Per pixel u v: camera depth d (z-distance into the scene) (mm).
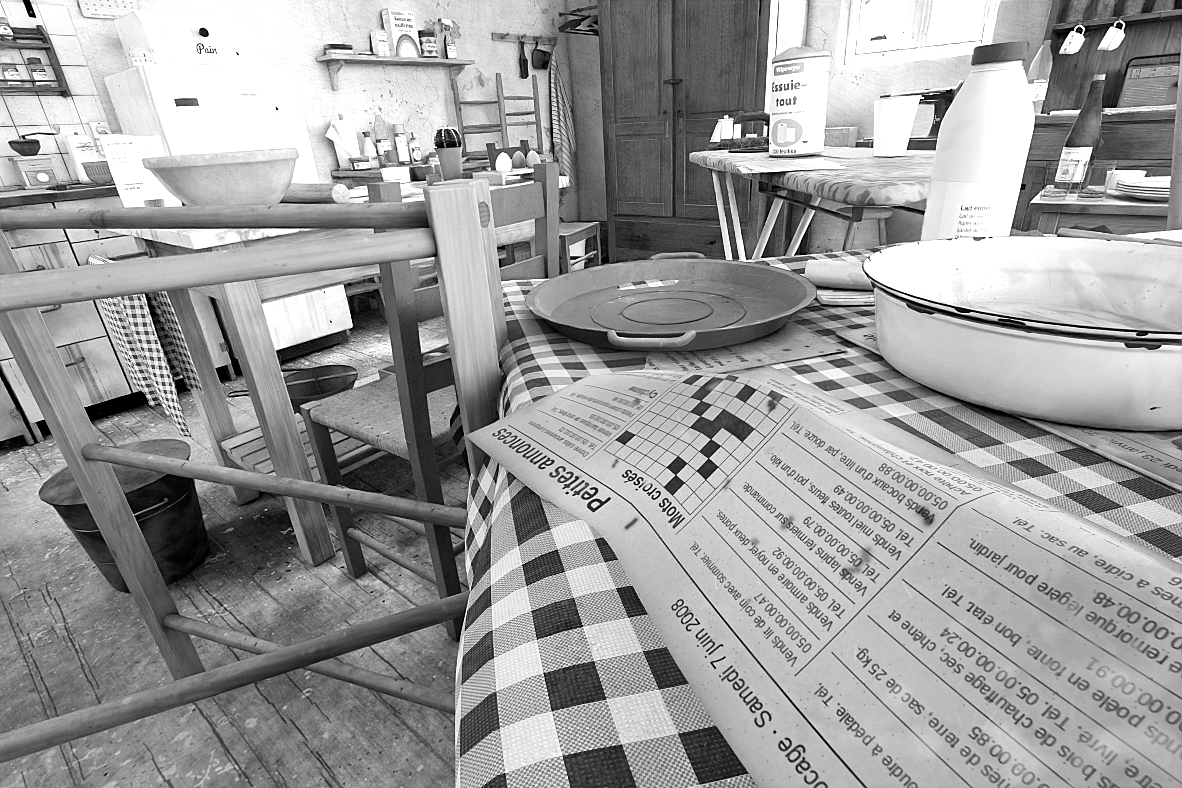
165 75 2191
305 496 780
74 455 919
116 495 977
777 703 204
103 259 1293
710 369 511
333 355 2905
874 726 186
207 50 2386
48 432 2254
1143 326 483
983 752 168
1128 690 159
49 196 2044
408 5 3454
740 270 739
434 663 1183
